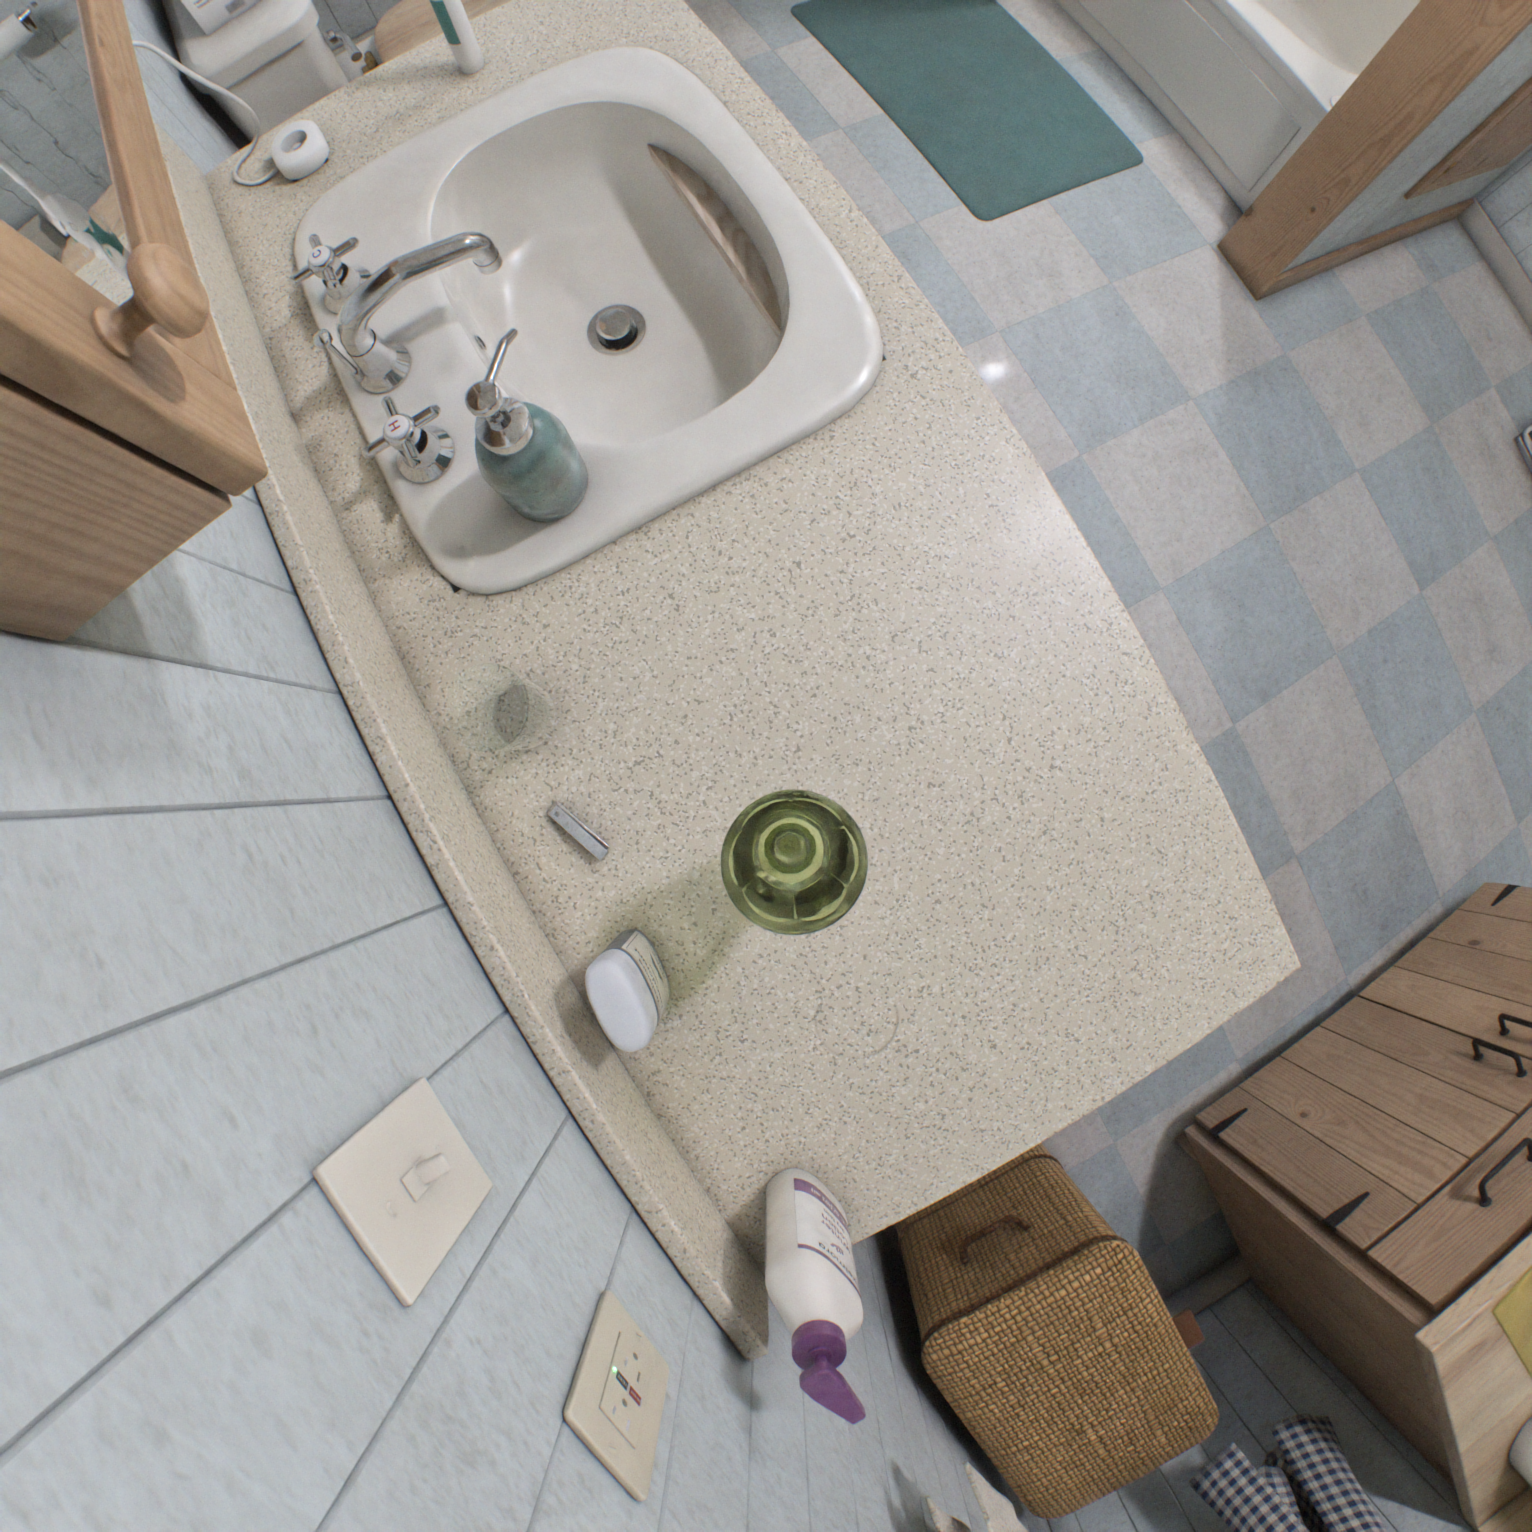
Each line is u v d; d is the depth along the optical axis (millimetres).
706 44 668
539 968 581
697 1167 627
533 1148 458
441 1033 439
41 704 256
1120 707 642
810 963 634
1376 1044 1185
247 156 665
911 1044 631
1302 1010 1458
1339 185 1132
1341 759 1478
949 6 1544
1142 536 1495
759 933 635
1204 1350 1248
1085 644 644
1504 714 1483
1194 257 1522
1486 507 1502
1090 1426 853
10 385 164
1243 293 1519
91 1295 156
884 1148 628
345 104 667
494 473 537
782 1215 550
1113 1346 858
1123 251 1521
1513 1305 612
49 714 258
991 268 1518
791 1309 459
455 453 637
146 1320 168
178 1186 211
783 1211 555
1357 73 1443
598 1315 393
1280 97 1222
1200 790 639
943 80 1532
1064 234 1522
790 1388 563
